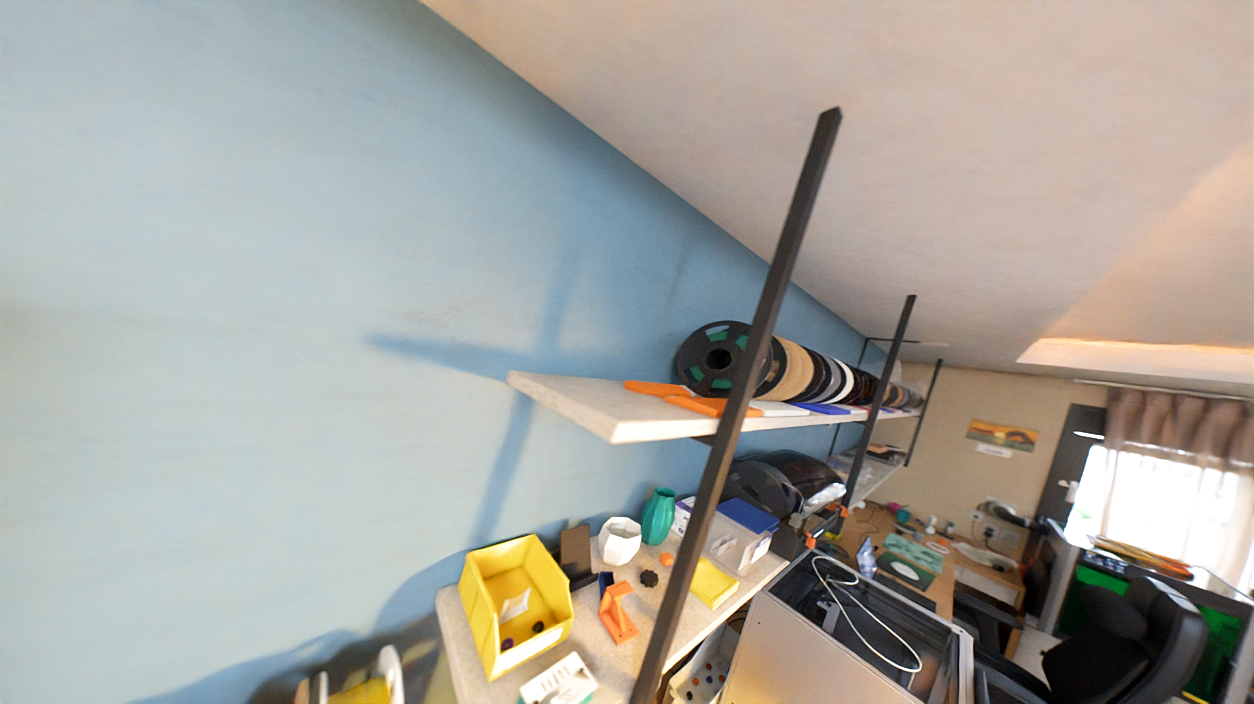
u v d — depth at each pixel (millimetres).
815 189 381
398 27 335
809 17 291
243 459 328
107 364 265
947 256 700
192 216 277
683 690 839
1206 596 1297
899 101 357
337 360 359
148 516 296
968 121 366
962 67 309
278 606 371
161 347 281
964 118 363
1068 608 1720
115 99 243
